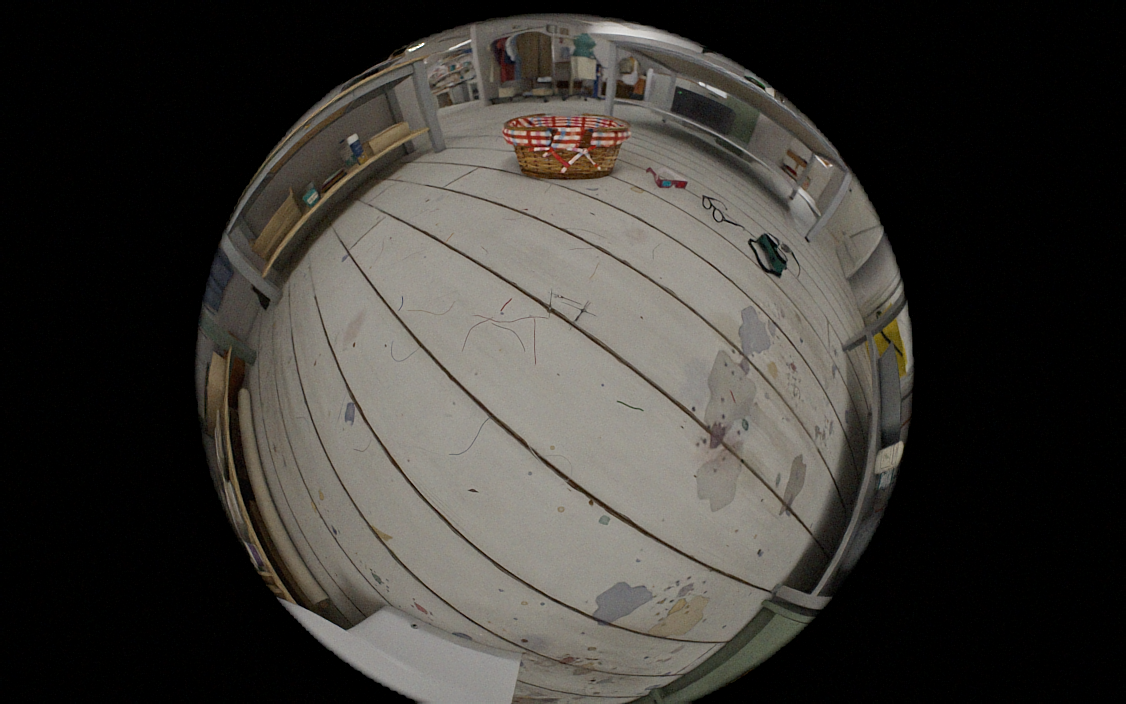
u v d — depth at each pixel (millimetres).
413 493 317
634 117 1111
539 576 276
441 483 325
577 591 264
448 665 107
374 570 250
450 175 626
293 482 289
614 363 382
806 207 958
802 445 314
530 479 329
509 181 573
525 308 416
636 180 580
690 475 322
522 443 350
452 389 372
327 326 428
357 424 351
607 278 436
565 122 489
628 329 401
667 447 339
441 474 329
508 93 1352
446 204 547
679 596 242
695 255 466
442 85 2008
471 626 226
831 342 399
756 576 222
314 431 341
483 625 230
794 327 410
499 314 413
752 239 493
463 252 468
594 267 445
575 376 377
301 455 318
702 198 572
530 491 323
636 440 344
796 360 380
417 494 317
